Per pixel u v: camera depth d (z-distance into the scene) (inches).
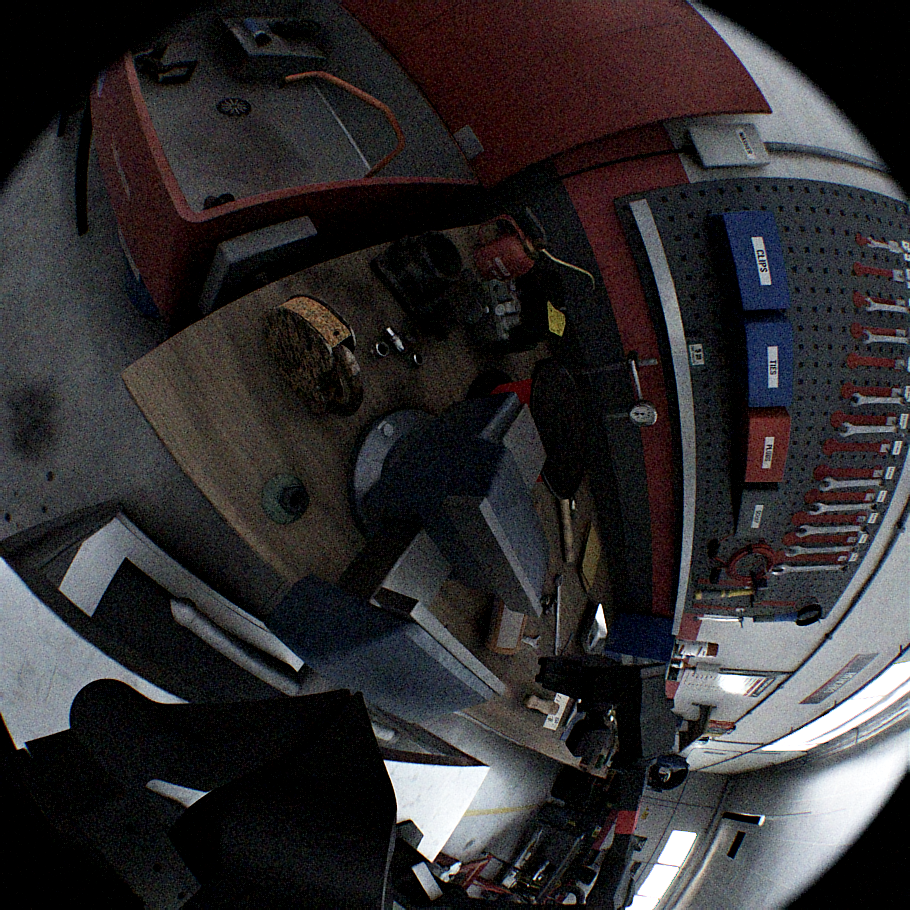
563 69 8.03
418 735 26.49
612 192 15.62
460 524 7.82
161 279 8.79
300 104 13.05
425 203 17.91
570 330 24.64
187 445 7.73
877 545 14.37
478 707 18.91
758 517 18.84
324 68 11.27
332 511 11.70
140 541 23.97
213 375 8.22
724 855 60.32
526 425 12.39
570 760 39.74
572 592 31.11
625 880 5.75
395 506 9.82
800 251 9.08
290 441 10.42
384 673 6.05
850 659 22.29
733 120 5.73
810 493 18.68
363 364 12.65
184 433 7.64
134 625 19.98
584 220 18.34
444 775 17.63
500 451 8.65
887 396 8.40
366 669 5.89
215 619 29.88
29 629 3.20
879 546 14.13
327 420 11.51
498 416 11.50
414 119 15.01
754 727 57.95
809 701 35.01
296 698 2.69
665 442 27.58
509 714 22.24
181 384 7.44
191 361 7.61
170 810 4.89
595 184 15.78
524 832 123.22
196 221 6.16
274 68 8.66
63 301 15.56
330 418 11.60
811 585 22.99
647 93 6.93
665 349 20.96
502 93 11.38
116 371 24.11
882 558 13.65
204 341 7.84
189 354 7.52
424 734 26.09
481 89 11.56
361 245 24.89
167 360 6.99
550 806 135.43
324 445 11.44
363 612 6.31
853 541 16.13
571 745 12.19
